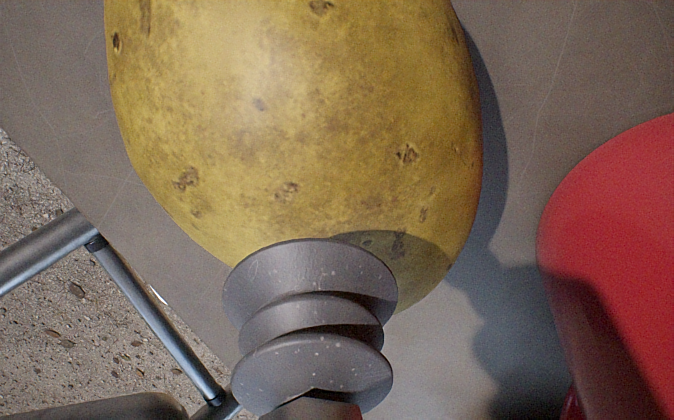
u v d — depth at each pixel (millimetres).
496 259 165
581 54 127
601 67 128
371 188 79
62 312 1671
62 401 1964
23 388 1952
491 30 127
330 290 64
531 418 205
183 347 836
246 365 58
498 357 189
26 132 163
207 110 75
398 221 85
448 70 85
